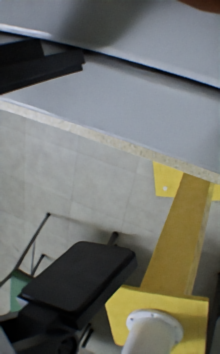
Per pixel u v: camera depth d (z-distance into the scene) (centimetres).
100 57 11.7
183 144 11.9
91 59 11.6
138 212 167.0
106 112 12.4
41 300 11.1
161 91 11.2
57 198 182.8
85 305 10.6
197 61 10.1
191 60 10.1
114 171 159.8
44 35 11.5
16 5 11.2
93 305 10.7
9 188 193.6
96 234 185.7
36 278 12.5
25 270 231.6
